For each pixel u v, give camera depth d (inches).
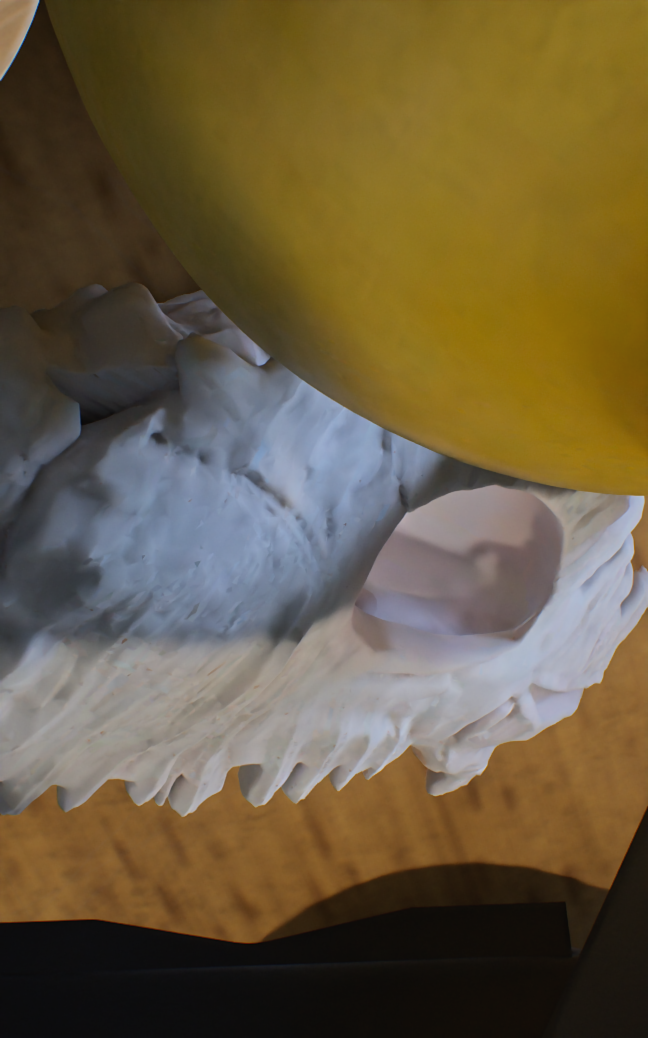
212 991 3.90
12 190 6.45
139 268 6.73
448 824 8.88
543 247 3.33
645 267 3.24
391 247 3.50
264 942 4.04
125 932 4.09
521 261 3.37
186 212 3.88
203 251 3.93
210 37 3.58
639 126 3.19
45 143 6.37
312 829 8.74
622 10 3.17
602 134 3.22
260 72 3.52
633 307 3.28
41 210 6.52
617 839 9.16
